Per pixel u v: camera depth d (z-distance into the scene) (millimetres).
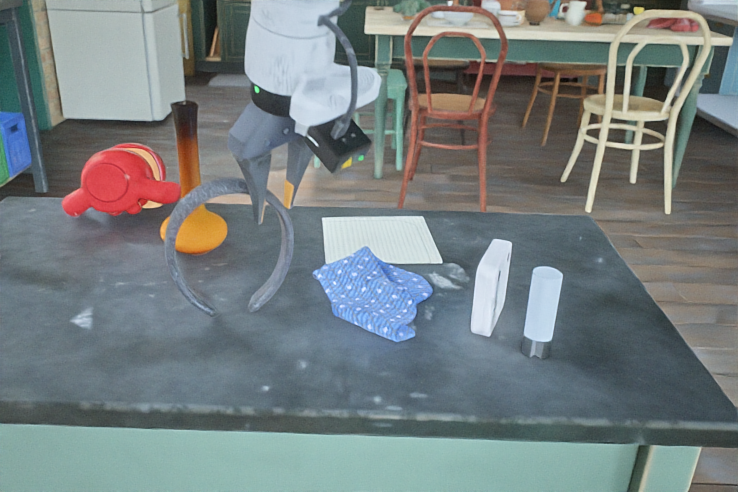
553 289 664
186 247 863
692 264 2741
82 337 708
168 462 688
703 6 4237
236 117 4605
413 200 3295
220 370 663
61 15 4071
